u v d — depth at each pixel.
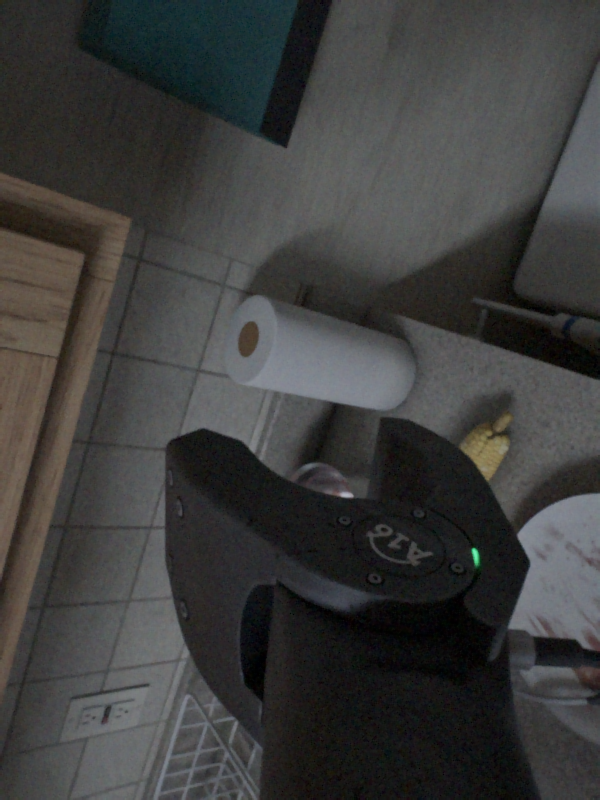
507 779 0.119
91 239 0.324
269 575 0.162
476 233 0.940
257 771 0.875
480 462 0.615
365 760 0.118
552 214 0.934
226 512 0.169
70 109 0.565
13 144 0.549
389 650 0.143
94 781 0.863
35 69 0.539
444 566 0.156
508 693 0.145
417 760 0.116
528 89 0.901
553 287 0.914
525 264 0.958
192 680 0.879
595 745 0.529
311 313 0.667
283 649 0.150
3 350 0.299
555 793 0.549
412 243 0.870
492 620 0.140
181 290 0.690
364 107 0.748
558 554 0.559
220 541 0.175
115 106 0.587
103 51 0.502
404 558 0.157
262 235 0.726
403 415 0.758
